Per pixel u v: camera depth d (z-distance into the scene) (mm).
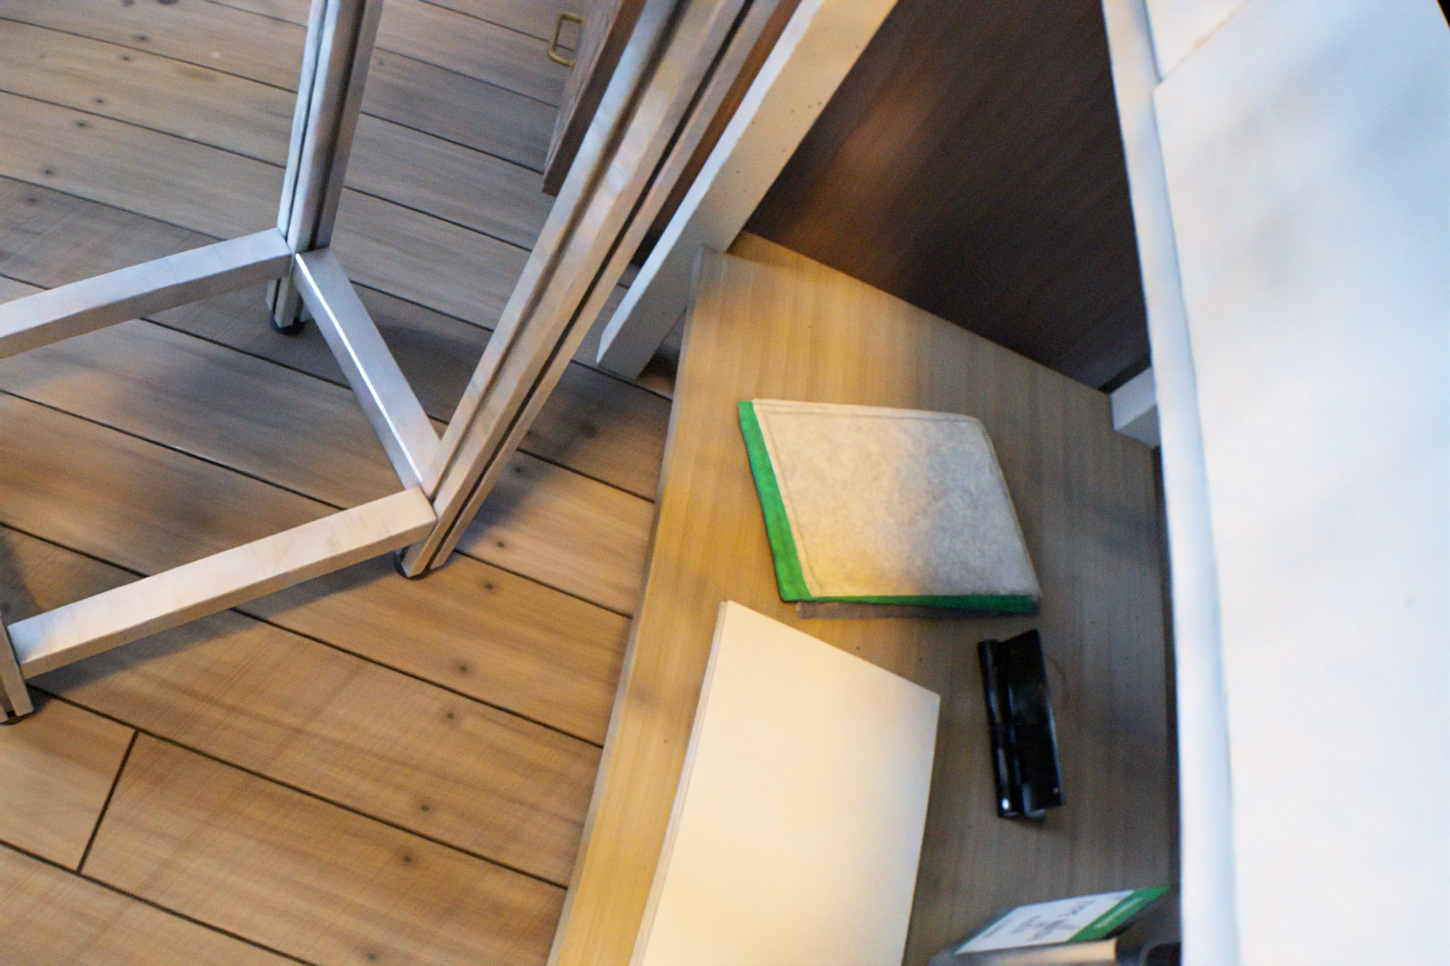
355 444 1034
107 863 876
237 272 948
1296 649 183
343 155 842
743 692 697
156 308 955
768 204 957
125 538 988
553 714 933
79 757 909
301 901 868
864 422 784
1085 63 690
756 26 394
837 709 693
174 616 822
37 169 1164
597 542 1000
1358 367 188
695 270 870
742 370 820
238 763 911
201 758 912
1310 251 207
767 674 702
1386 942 150
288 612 964
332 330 931
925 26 724
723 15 381
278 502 1007
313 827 892
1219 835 190
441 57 1265
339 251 1127
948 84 756
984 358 842
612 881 660
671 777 687
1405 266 184
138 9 1283
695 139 462
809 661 707
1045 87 719
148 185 1157
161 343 1073
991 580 731
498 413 694
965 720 706
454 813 898
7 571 973
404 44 1272
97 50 1248
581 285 563
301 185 872
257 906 866
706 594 740
